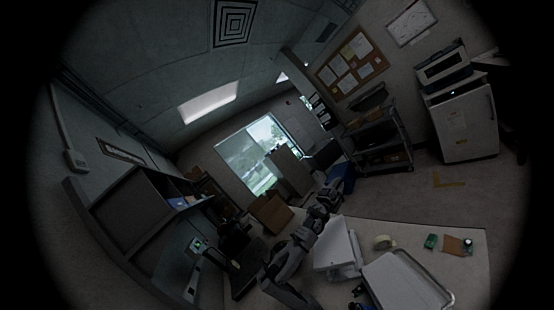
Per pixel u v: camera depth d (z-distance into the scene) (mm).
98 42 284
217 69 1327
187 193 708
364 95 1485
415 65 836
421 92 863
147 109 1014
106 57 382
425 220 732
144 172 347
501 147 410
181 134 1938
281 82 3033
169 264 423
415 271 165
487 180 444
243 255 699
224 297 496
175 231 686
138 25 392
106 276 161
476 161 586
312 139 3965
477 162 574
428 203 803
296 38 1651
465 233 142
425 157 1153
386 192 1309
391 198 1190
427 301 97
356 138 1909
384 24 768
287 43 1661
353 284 260
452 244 153
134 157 790
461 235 147
